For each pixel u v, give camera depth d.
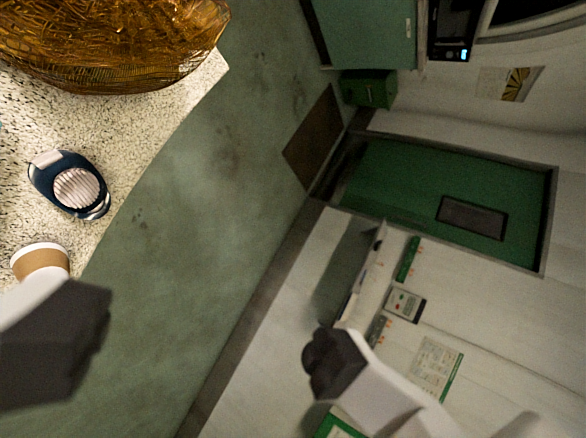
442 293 1.476
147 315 1.220
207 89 0.439
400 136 2.188
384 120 2.368
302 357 0.071
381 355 1.461
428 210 1.830
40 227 0.277
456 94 1.817
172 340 1.432
